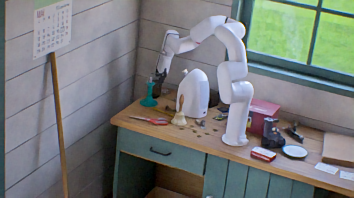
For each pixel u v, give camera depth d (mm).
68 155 3484
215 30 3246
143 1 3817
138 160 3841
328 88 3502
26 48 2900
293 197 3190
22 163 3098
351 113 3504
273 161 3204
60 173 3452
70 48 3239
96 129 3706
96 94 3606
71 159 3525
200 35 3380
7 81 2832
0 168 2931
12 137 2970
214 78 3780
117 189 3668
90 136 3660
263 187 3241
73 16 3191
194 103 3529
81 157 3624
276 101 3663
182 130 3416
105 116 3772
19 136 3019
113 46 3649
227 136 3336
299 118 3638
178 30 3782
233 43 3206
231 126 3300
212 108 3713
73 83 3349
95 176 3844
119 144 3527
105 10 3466
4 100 2834
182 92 3546
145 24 3860
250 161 3199
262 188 3245
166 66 3640
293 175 3125
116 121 3458
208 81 3802
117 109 3893
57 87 3120
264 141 3320
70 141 3469
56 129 3307
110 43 3608
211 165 3328
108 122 3823
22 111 2992
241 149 3287
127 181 3769
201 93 3606
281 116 3679
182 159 3389
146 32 3873
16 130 2985
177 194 3959
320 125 3599
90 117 3608
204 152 3321
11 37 2780
